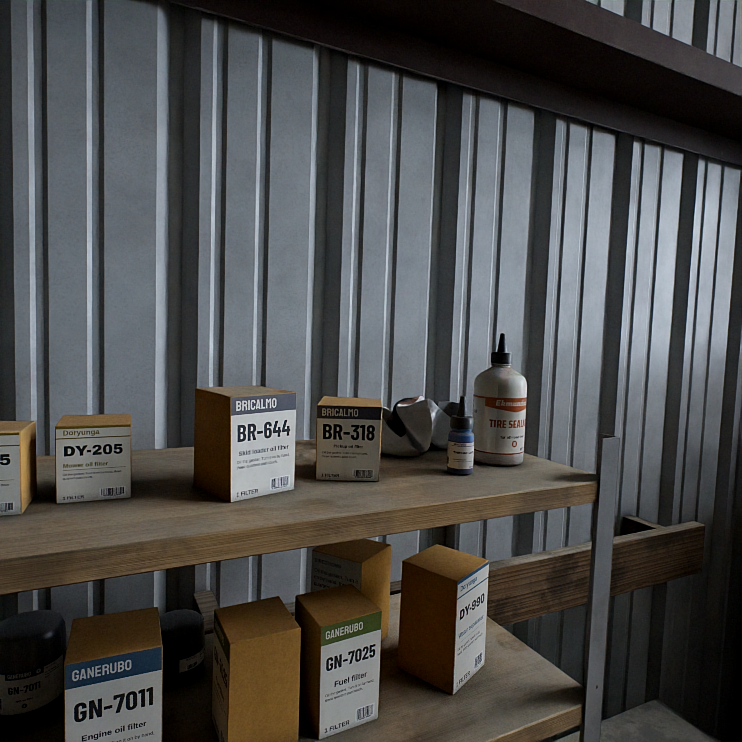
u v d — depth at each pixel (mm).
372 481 714
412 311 1305
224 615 700
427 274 1316
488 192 1378
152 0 1003
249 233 1116
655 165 1650
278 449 648
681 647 1900
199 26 1046
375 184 1235
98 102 981
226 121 1079
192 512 573
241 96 1088
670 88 1458
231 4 1061
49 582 460
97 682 587
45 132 946
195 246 1077
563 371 1544
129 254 1019
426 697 781
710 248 1801
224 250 1097
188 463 779
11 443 540
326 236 1225
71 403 995
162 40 1027
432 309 1368
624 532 1697
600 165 1547
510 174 1405
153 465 761
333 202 1213
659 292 1703
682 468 1832
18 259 941
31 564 453
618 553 1406
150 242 1033
